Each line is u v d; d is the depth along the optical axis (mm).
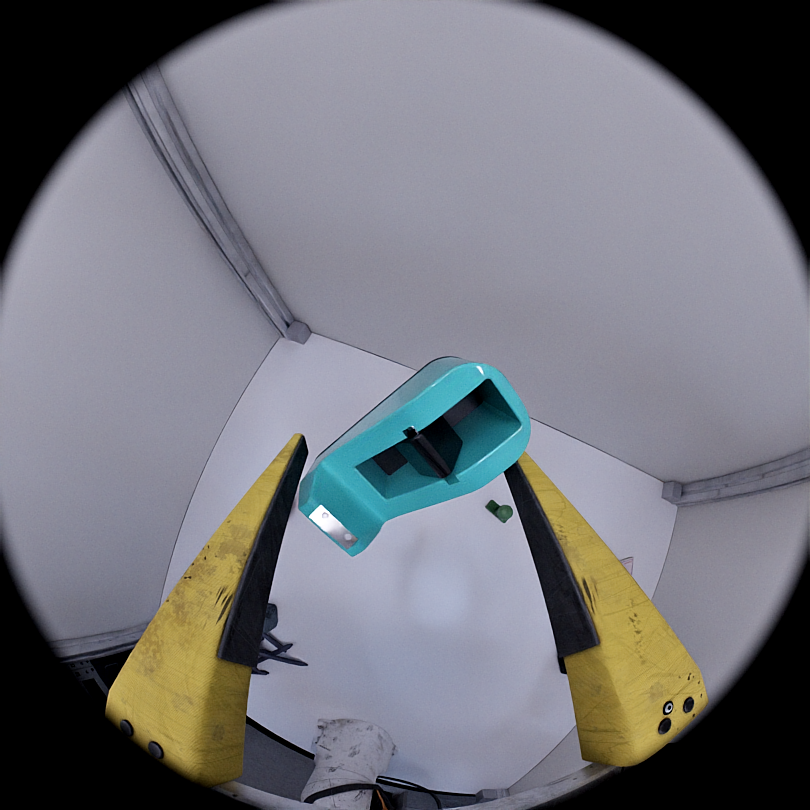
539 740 195
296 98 101
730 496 208
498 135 106
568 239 157
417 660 323
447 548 398
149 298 239
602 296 183
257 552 60
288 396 514
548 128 84
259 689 284
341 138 142
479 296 270
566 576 54
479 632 337
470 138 116
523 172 125
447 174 153
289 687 294
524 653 308
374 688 300
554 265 187
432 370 102
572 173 106
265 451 476
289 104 107
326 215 240
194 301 322
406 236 234
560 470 426
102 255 135
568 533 65
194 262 285
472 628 341
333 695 291
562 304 220
